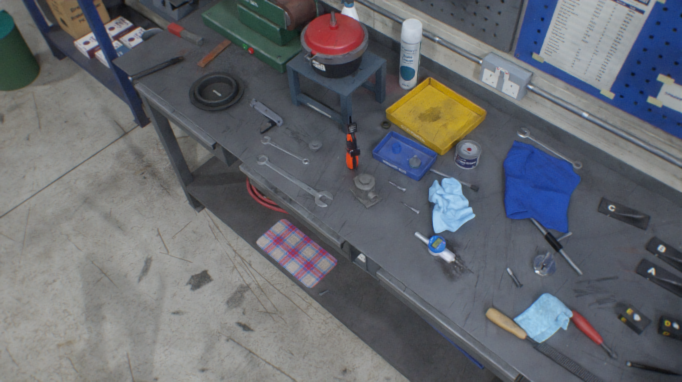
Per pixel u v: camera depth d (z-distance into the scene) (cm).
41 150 296.4
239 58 198.9
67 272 251.6
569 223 153.3
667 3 121.9
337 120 173.8
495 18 156.5
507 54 164.8
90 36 316.8
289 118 180.4
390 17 186.0
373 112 180.9
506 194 157.0
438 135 173.6
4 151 296.8
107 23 323.6
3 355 229.2
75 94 321.7
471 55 172.3
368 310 216.9
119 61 199.8
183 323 235.2
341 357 224.5
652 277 141.9
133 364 225.3
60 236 263.3
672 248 146.8
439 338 209.3
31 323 237.3
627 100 143.9
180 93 189.0
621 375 128.3
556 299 134.7
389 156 169.1
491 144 171.2
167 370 223.4
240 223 243.1
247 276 247.7
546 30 147.5
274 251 233.9
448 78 187.8
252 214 245.8
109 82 300.2
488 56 166.6
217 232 262.1
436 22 176.5
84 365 225.6
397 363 204.1
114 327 235.1
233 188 254.7
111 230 264.5
